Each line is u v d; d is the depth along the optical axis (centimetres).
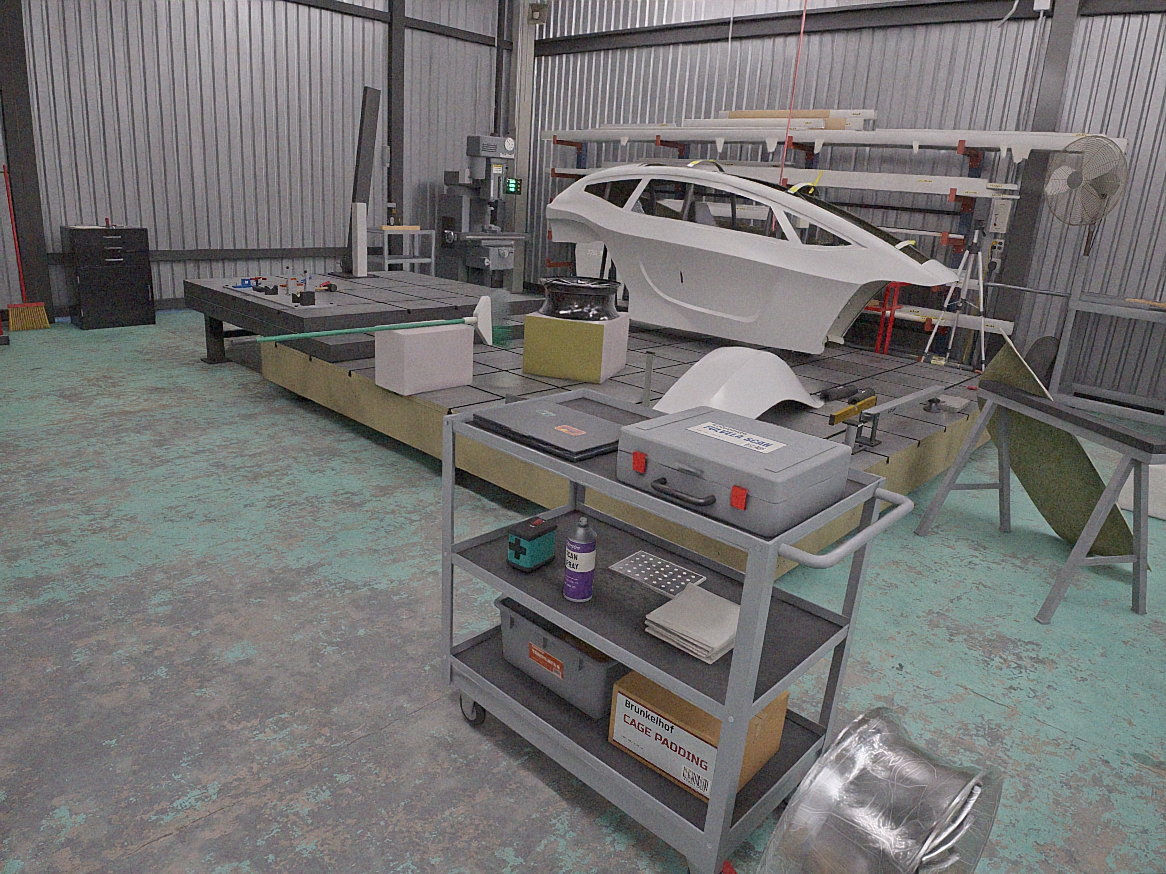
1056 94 578.9
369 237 891.8
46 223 651.1
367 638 236.6
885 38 678.4
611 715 167.7
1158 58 542.2
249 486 344.7
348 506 331.4
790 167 724.3
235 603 249.8
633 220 532.0
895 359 541.9
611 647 151.2
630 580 181.6
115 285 652.7
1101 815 180.3
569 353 409.2
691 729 152.7
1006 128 623.0
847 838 120.2
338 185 845.8
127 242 687.4
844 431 357.1
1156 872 163.2
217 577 265.0
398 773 182.5
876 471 313.7
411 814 170.5
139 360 555.6
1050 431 323.1
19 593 243.9
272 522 310.7
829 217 457.9
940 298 689.3
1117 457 482.4
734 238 489.0
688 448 138.0
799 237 516.0
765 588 124.1
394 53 843.5
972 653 249.6
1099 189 505.0
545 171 913.5
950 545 333.1
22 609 235.2
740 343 558.9
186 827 161.0
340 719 199.5
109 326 661.1
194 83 708.2
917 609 276.3
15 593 243.6
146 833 158.3
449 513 181.5
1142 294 578.6
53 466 350.0
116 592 250.0
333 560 283.5
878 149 700.5
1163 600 292.9
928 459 366.0
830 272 459.4
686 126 767.3
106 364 538.4
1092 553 333.4
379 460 388.6
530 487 316.8
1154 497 378.7
